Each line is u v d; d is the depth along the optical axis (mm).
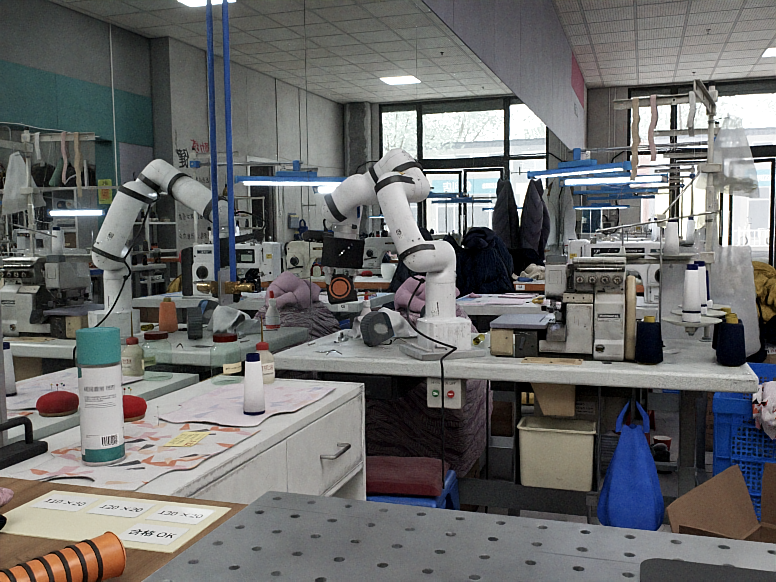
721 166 2141
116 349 1172
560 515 2912
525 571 401
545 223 6702
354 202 2108
